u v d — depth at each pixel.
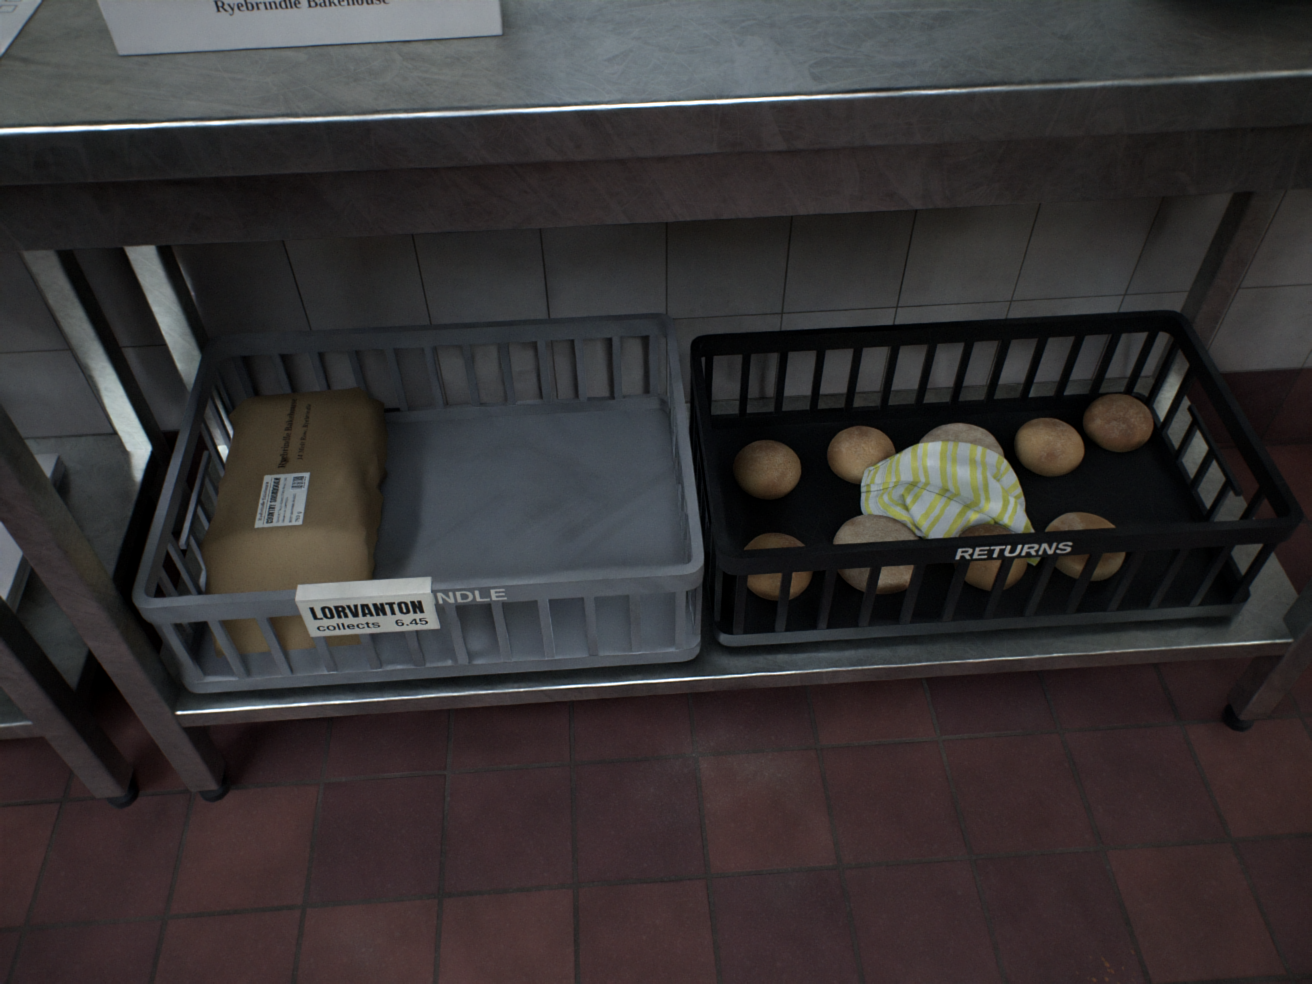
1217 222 1.401
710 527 1.228
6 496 0.919
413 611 1.105
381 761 1.373
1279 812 1.322
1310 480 1.665
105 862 1.293
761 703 1.422
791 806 1.330
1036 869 1.278
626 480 1.388
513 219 0.757
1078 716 1.407
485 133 0.670
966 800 1.334
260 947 1.227
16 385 1.462
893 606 1.259
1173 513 1.346
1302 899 1.254
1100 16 0.727
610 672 1.222
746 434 1.439
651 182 0.742
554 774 1.360
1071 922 1.238
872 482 1.361
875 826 1.313
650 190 0.747
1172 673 1.448
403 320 1.425
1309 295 1.504
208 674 1.207
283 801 1.340
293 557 1.197
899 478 1.366
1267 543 1.153
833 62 0.691
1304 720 1.402
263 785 1.354
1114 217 1.384
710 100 0.667
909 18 0.728
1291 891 1.260
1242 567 1.310
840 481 1.384
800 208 0.766
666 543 1.321
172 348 1.327
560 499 1.368
